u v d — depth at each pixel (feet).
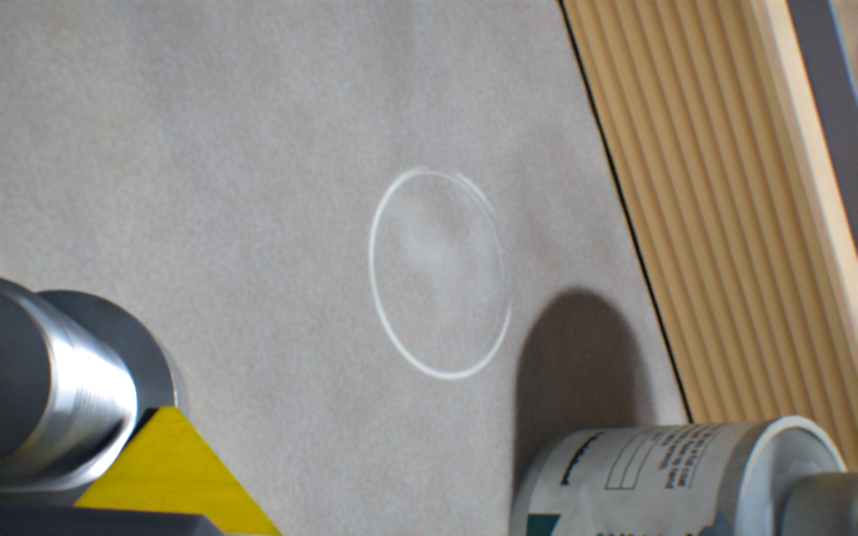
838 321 1.279
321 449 1.032
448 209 1.186
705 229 1.340
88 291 0.890
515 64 1.291
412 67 1.173
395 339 1.109
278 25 1.056
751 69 1.242
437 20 1.208
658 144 1.340
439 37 1.207
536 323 1.262
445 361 1.156
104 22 0.929
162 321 0.933
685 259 1.369
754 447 1.064
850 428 1.313
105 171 0.913
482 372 1.192
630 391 1.369
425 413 1.128
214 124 0.992
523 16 1.311
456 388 1.162
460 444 1.157
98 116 0.915
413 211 1.150
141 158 0.938
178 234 0.954
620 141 1.369
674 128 1.321
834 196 1.277
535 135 1.301
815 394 1.325
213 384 0.960
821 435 1.155
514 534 1.185
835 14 1.328
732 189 1.302
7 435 0.360
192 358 0.949
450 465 1.143
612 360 1.351
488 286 1.215
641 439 1.170
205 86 0.991
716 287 1.356
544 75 1.325
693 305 1.383
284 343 1.017
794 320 1.310
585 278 1.334
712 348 1.387
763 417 1.377
